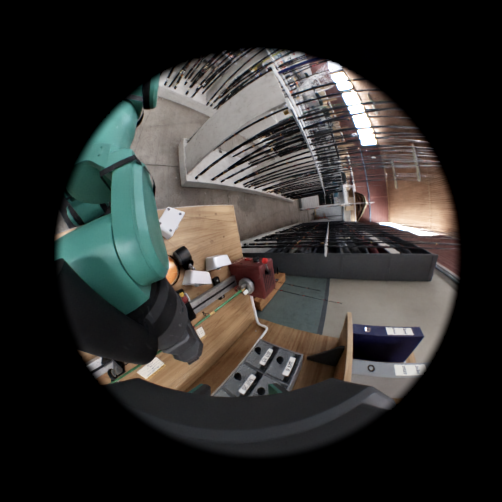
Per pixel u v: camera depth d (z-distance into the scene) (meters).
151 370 0.207
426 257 0.434
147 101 0.054
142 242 0.053
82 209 0.174
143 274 0.058
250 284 0.431
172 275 0.245
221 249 0.496
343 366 0.218
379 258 0.703
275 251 1.414
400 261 0.593
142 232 0.053
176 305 0.115
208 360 0.401
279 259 1.255
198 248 0.406
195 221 0.391
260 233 2.374
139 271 0.055
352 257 0.840
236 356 0.458
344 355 0.250
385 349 0.226
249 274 0.463
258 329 0.615
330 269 0.980
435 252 0.676
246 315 0.632
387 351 0.221
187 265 0.331
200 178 1.098
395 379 0.104
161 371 0.234
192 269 0.326
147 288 0.072
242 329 0.601
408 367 0.102
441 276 0.373
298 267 1.159
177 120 0.804
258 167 1.797
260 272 0.433
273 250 1.502
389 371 0.129
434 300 0.290
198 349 0.152
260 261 0.484
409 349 0.165
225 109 0.520
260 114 0.440
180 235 0.347
